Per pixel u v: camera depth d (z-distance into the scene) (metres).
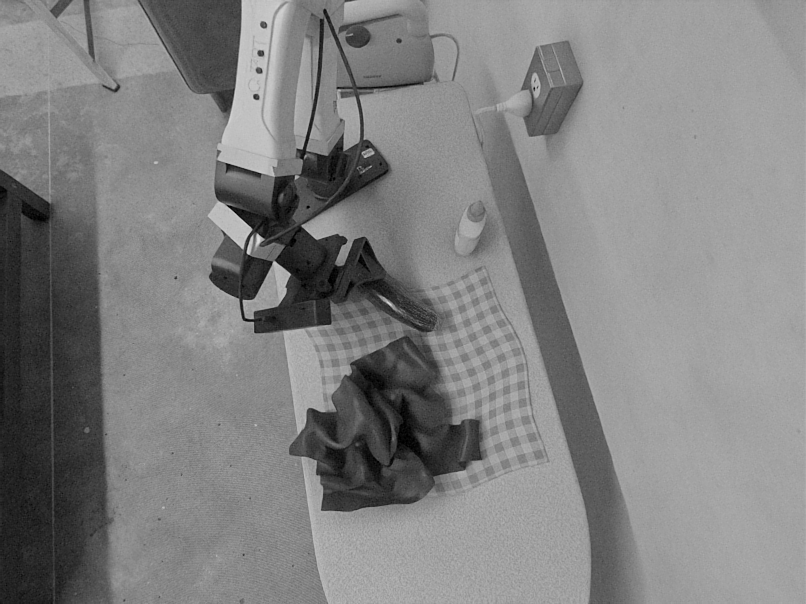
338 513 0.679
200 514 1.489
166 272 1.703
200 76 1.624
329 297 0.622
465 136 0.848
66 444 1.543
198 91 1.693
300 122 0.632
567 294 0.888
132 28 1.993
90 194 1.784
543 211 0.924
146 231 1.745
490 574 0.660
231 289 0.580
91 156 1.828
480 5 1.046
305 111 0.618
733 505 0.549
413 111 0.861
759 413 0.484
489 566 0.662
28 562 1.449
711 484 0.581
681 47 0.492
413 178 0.825
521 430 0.711
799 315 0.417
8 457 1.358
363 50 0.831
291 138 0.531
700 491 0.605
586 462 0.954
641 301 0.653
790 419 0.448
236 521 1.484
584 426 0.929
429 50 0.838
